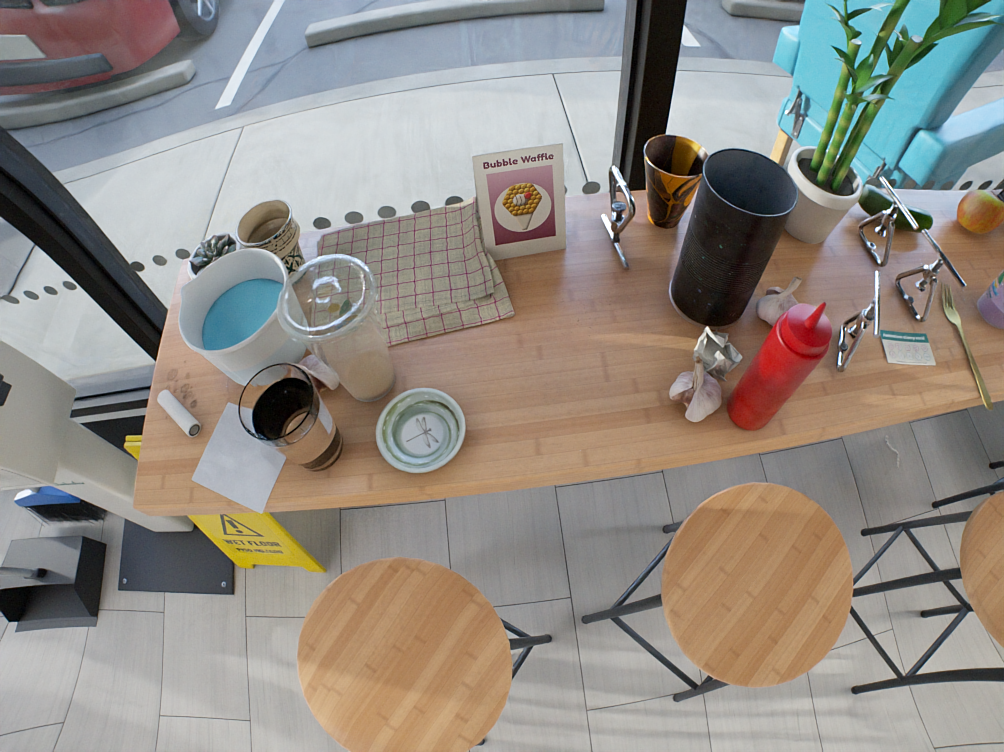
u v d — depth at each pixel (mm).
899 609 1240
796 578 740
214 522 1169
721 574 755
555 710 1208
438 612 751
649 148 652
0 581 1261
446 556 1416
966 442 1462
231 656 1277
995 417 1496
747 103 2338
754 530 783
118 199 2277
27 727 1181
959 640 1181
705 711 1176
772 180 523
